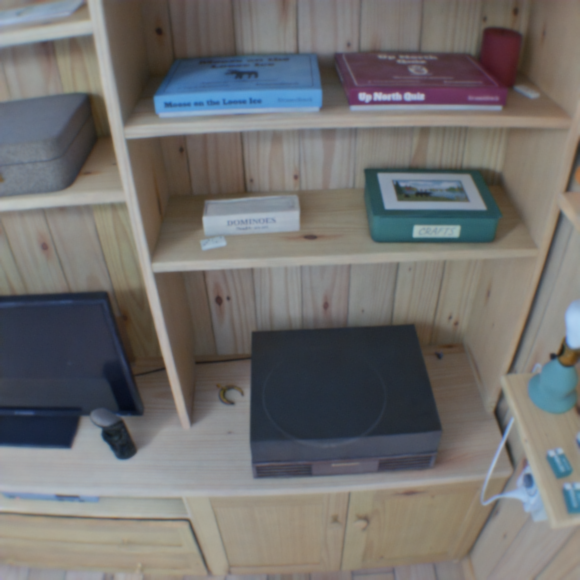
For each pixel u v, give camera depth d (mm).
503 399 1365
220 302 1444
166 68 1050
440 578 1615
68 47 1007
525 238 1081
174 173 1202
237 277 1393
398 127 1149
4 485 1231
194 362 1491
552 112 893
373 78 896
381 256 1054
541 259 1066
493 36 926
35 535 1430
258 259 1049
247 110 885
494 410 1429
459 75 914
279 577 1646
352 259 1056
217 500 1269
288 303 1454
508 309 1224
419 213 1034
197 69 959
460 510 1378
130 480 1255
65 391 1269
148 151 1042
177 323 1281
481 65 962
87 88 1065
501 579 1327
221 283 1404
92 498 1367
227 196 1226
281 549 1480
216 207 1111
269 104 875
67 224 1272
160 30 1000
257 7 981
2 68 1021
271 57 998
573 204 696
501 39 920
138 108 928
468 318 1513
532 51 997
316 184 1233
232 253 1063
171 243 1095
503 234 1092
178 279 1318
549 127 886
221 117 878
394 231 1055
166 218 1166
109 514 1363
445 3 980
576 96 853
